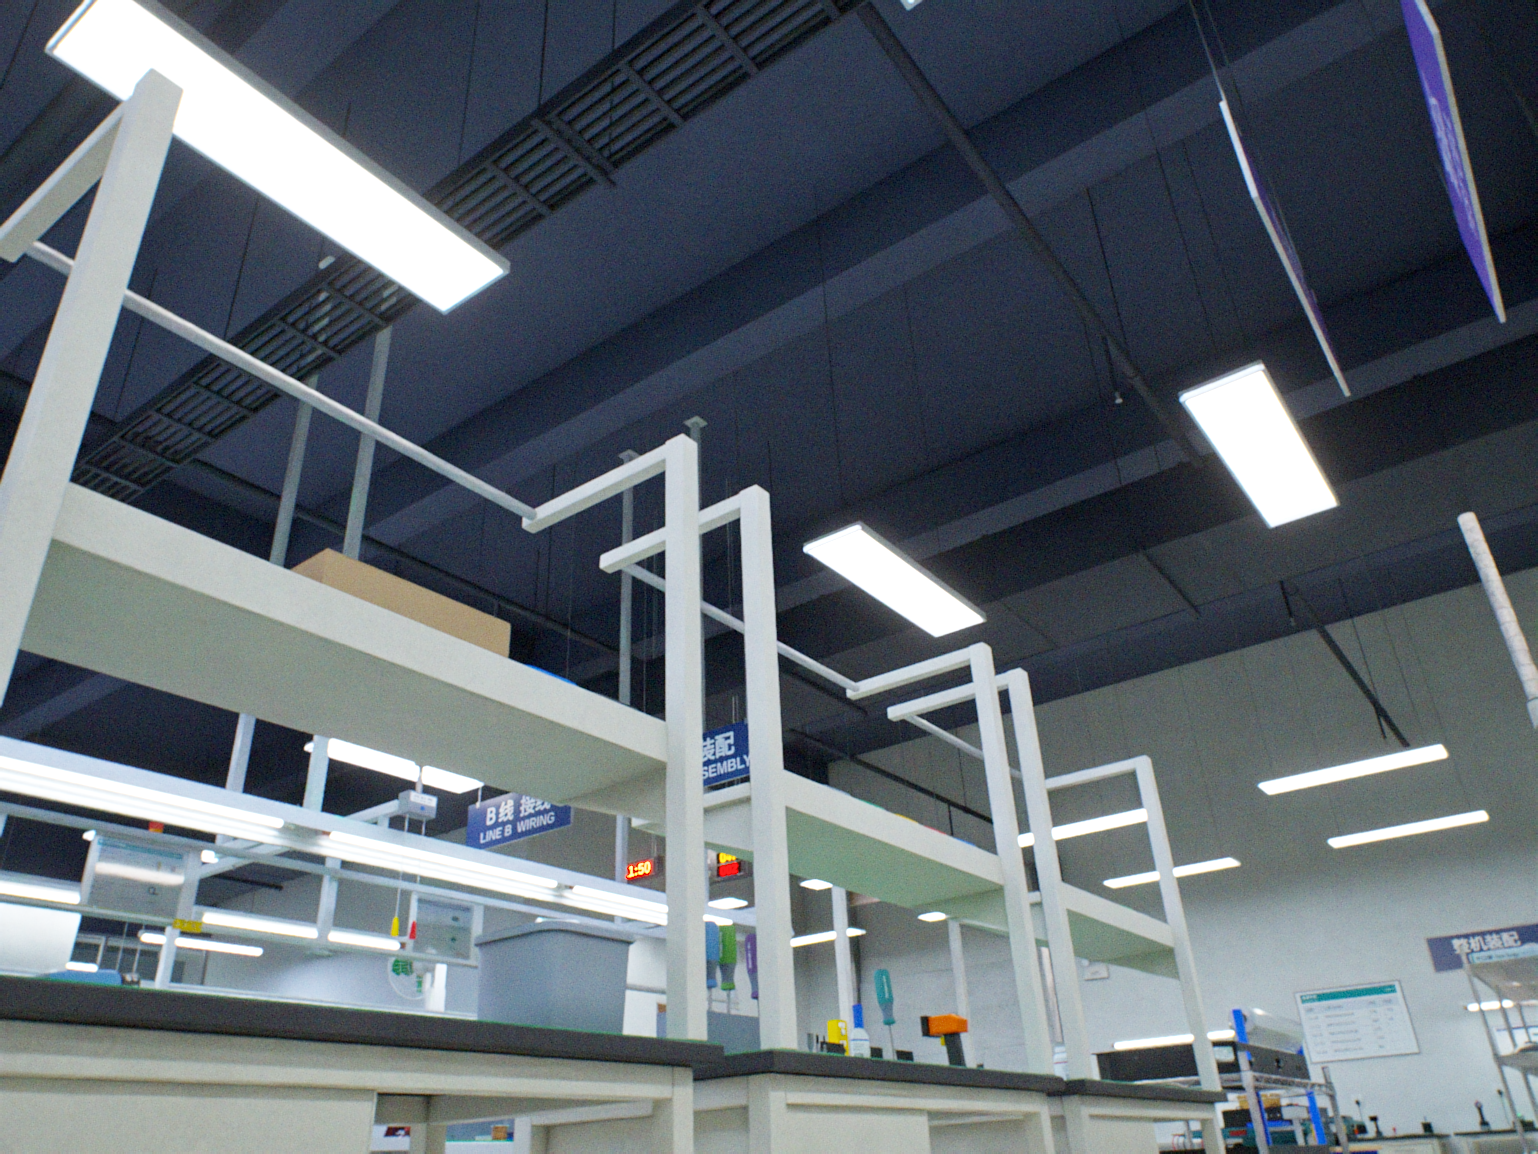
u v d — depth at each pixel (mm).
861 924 13433
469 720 1453
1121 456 7693
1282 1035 4671
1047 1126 2219
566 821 6377
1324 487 4779
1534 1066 6655
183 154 5142
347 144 3020
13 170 3664
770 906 1684
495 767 1616
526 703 1438
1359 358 6936
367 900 11804
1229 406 4235
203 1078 972
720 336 6431
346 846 4105
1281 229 2818
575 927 1388
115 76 2799
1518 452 5464
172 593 1120
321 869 4251
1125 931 2969
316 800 4573
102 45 2724
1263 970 10678
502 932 1409
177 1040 964
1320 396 7174
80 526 1044
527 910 5000
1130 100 5234
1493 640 10524
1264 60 4961
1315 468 4600
